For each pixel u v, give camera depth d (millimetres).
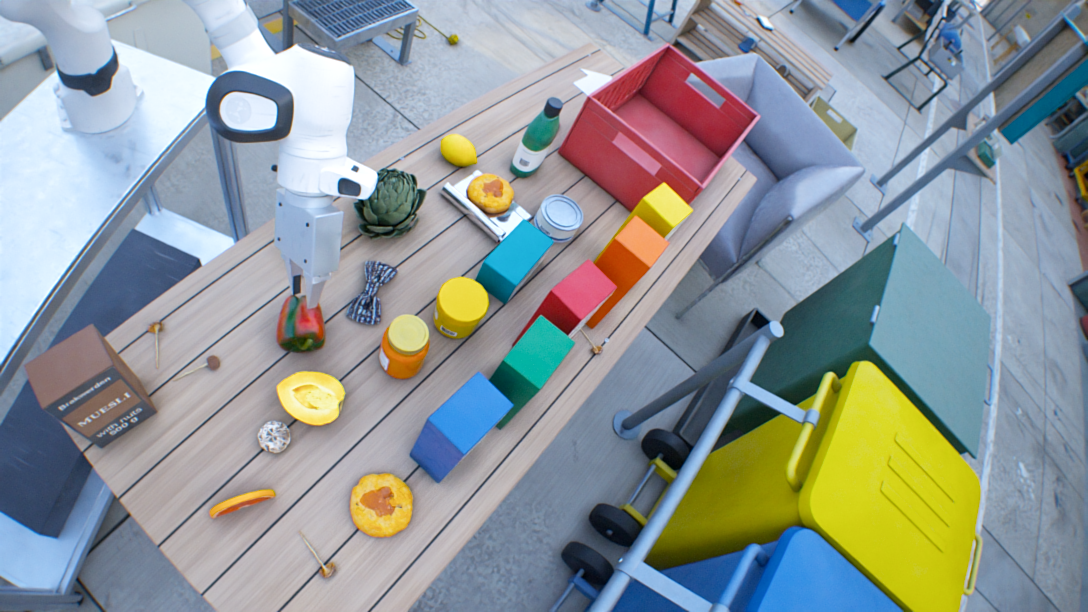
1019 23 10153
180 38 1616
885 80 4640
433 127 1125
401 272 943
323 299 868
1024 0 9768
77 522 1059
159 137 923
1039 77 2012
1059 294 4181
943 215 3731
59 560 1001
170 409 700
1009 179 4986
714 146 1407
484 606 1477
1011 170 5187
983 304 3367
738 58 2025
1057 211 5391
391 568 718
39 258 737
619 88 1229
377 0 2092
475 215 1026
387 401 831
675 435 1779
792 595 832
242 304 813
